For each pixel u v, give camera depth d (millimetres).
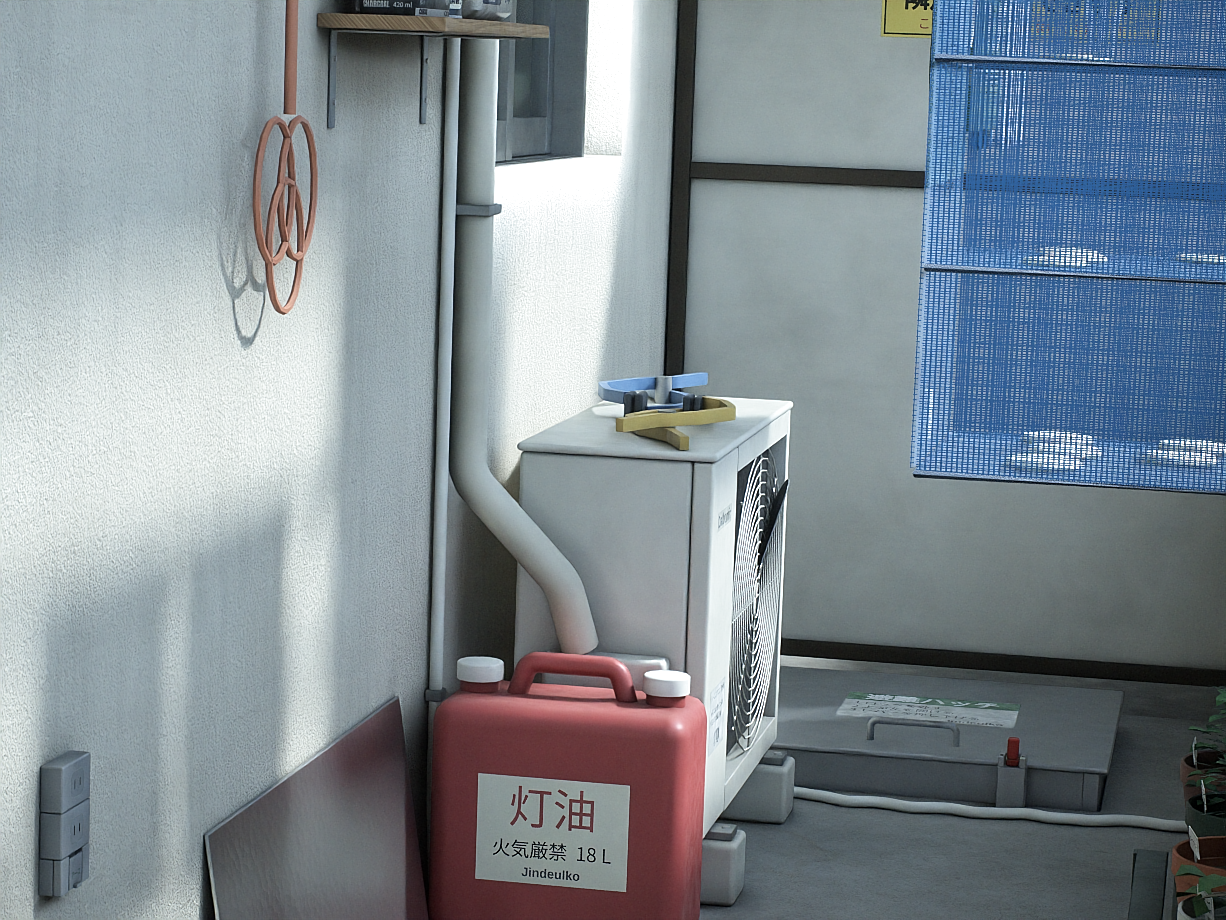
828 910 4201
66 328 2727
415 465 3937
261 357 3282
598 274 5001
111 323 2836
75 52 2709
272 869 3367
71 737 2799
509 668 4536
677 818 3875
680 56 5554
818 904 4229
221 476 3175
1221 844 3151
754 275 5589
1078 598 5537
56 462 2722
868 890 4311
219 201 3116
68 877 2752
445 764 3920
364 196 3633
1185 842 3125
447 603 4145
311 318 3453
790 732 4987
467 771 3914
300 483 3449
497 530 4047
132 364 2897
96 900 2888
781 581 4759
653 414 4156
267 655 3367
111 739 2902
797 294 5577
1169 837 4673
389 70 3706
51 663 2740
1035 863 4491
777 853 4496
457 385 4029
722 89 5560
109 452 2851
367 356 3687
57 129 2678
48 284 2679
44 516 2702
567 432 4241
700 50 5560
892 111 5502
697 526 4080
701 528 4079
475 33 3515
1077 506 5518
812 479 5612
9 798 2662
